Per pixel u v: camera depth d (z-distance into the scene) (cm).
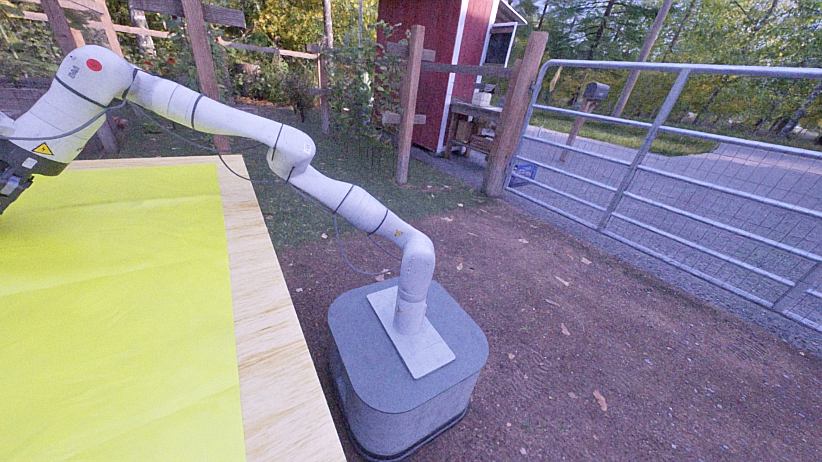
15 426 23.9
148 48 664.5
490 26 356.4
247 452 24.3
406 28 407.8
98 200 58.0
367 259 168.6
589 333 136.5
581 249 211.8
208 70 162.2
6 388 26.3
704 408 108.7
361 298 98.7
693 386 116.9
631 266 198.2
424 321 91.5
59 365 28.6
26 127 41.9
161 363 30.0
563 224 249.2
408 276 74.4
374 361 77.8
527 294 157.2
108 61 43.4
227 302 38.4
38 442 23.1
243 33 862.3
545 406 102.0
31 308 34.0
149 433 24.5
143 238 48.7
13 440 23.1
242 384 29.2
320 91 416.1
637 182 419.6
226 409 26.9
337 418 90.5
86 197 58.5
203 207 60.6
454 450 86.5
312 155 61.9
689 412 106.5
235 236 52.6
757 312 167.7
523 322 137.8
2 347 29.6
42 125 42.6
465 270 170.4
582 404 104.3
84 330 32.3
